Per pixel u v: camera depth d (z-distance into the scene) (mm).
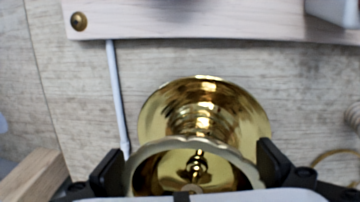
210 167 152
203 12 143
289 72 163
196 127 159
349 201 79
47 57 198
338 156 182
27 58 252
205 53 170
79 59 192
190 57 173
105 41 174
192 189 131
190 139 112
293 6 130
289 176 96
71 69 198
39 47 196
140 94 195
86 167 246
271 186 112
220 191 156
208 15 143
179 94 172
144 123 185
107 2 151
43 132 296
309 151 185
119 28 158
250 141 177
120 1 150
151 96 173
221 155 113
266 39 143
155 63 181
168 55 176
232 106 168
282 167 104
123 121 203
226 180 153
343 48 147
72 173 257
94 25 160
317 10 107
